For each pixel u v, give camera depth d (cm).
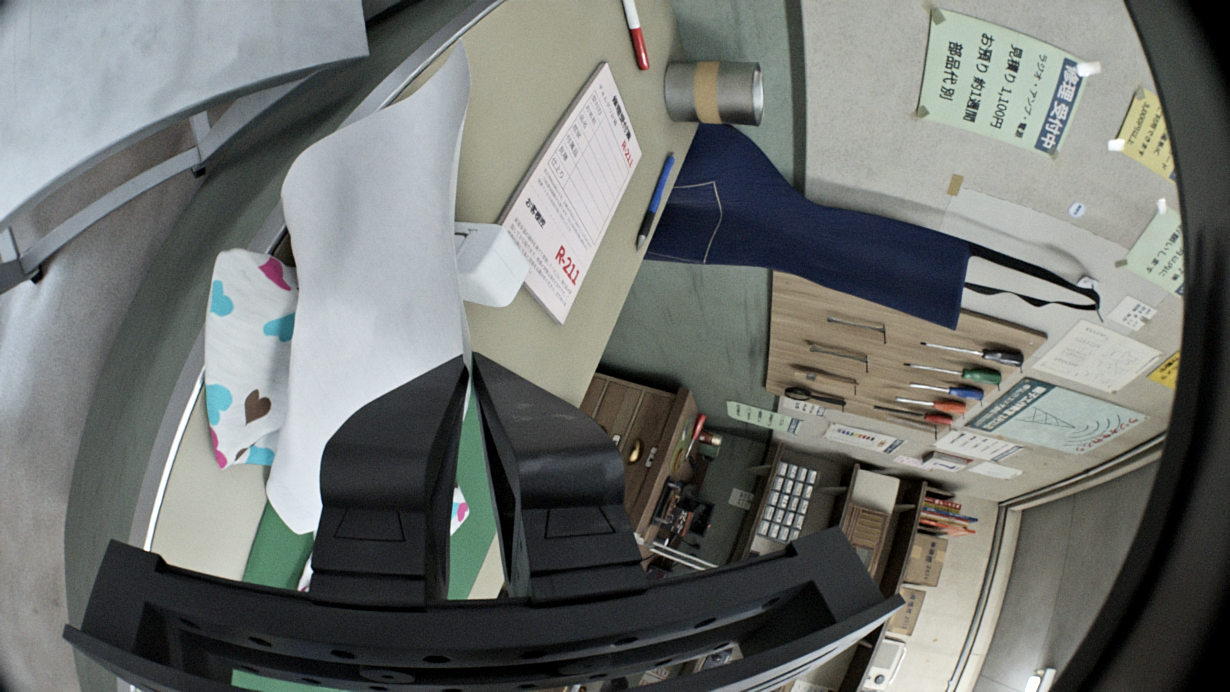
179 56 12.1
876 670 109.6
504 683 6.3
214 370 11.2
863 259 51.6
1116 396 43.7
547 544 6.5
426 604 5.4
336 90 30.3
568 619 5.6
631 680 154.8
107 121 9.6
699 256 61.8
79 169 9.8
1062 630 57.9
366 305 15.8
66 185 31.2
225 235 23.7
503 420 8.5
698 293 96.7
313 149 13.5
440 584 8.0
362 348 15.9
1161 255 19.5
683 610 5.9
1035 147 27.9
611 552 6.6
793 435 160.0
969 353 64.6
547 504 7.1
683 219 66.0
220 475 12.5
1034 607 81.4
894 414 102.5
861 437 131.2
